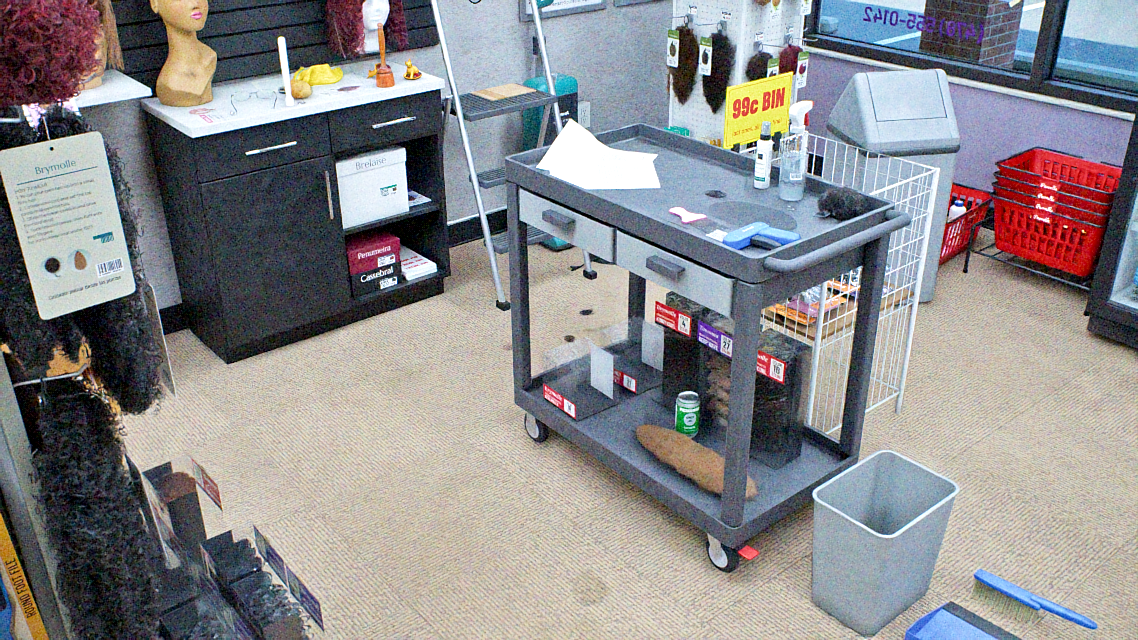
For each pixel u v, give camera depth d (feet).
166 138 10.774
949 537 8.808
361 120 11.296
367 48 11.801
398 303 12.768
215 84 11.558
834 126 12.532
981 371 11.320
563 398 9.650
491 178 12.448
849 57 15.932
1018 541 8.756
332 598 8.181
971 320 12.410
